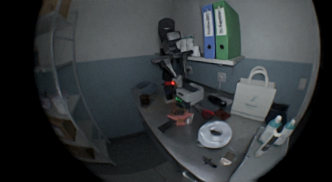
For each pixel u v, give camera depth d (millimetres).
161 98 764
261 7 410
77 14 468
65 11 272
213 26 461
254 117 342
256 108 345
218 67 779
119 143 687
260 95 339
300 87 162
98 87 692
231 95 651
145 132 1031
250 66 545
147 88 804
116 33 817
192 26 988
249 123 330
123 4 818
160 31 331
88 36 609
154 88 847
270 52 411
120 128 799
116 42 826
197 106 628
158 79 1177
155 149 748
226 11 399
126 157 483
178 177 308
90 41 631
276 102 333
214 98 669
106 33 744
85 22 561
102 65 734
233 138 272
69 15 388
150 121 464
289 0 188
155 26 1108
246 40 559
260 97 337
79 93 515
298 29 187
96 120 600
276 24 344
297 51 217
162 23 317
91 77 644
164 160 574
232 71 654
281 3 261
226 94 690
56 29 263
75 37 498
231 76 679
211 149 244
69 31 429
